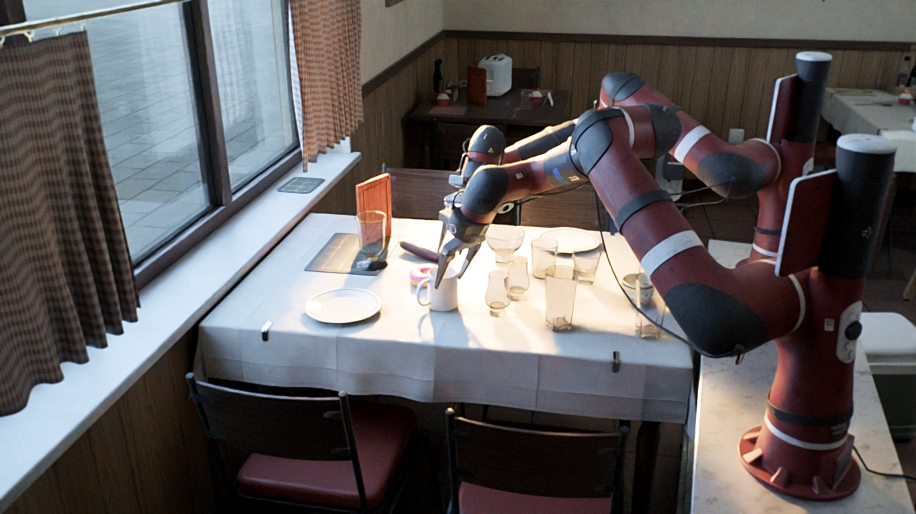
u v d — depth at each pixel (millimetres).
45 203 1365
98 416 1579
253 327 1936
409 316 1994
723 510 1312
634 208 1314
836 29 4656
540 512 1754
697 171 1995
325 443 1621
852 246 1214
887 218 3857
